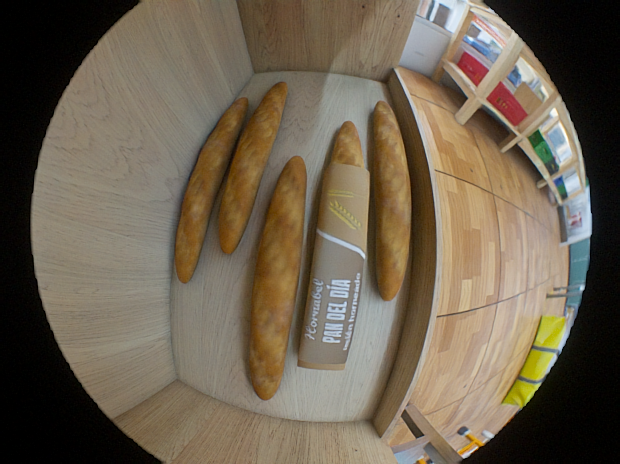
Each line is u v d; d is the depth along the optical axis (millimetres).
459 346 292
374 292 257
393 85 353
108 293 102
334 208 236
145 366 124
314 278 222
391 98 377
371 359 226
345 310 203
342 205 236
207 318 243
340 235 226
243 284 261
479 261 356
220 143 277
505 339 258
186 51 136
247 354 229
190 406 133
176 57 126
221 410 162
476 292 333
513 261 346
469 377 243
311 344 196
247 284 261
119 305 118
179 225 245
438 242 205
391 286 223
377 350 230
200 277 261
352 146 278
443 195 407
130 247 158
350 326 201
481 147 478
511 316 285
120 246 137
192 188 251
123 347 95
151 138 166
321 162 315
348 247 222
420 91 547
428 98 536
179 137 231
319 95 370
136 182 160
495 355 246
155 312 199
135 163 149
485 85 246
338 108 356
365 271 266
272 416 187
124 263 144
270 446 98
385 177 262
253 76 409
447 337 306
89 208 77
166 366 180
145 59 71
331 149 322
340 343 192
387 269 228
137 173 158
